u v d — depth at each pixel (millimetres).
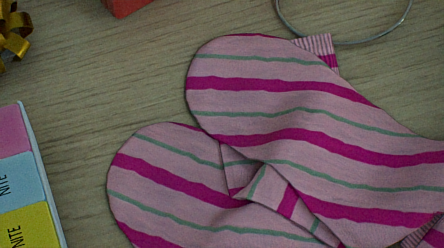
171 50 677
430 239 609
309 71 661
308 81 656
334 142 632
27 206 589
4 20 676
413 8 682
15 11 689
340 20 681
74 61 677
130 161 642
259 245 608
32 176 596
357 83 661
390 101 655
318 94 647
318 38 671
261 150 630
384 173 627
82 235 627
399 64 666
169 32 683
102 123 658
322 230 615
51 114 662
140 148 646
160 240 619
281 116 643
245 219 611
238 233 610
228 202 628
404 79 661
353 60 668
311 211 613
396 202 612
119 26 687
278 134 633
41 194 591
